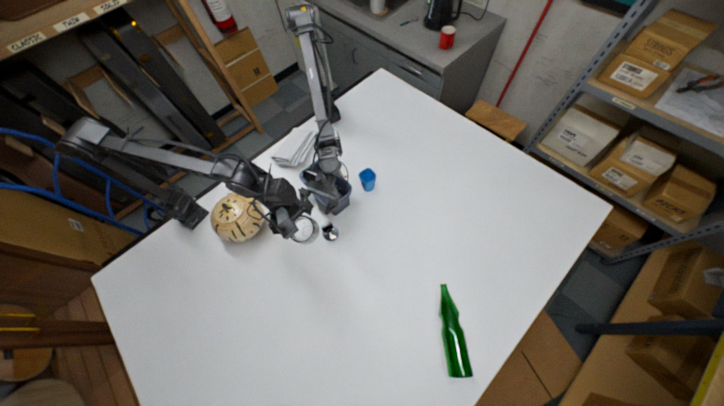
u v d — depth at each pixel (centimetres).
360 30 182.3
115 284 102.4
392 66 181.7
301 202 77.9
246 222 95.9
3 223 118.8
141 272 103.9
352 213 108.9
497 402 138.3
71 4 128.1
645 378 131.1
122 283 102.4
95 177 184.6
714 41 110.4
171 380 85.8
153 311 96.5
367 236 103.7
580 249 95.2
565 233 98.3
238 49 234.3
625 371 133.0
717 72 115.2
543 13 142.8
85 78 178.0
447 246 99.4
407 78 178.3
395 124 129.7
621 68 108.6
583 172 147.3
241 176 63.8
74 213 167.7
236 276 100.3
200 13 203.1
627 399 127.9
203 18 206.4
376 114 133.8
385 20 171.1
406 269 96.6
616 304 164.4
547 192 106.6
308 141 124.5
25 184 168.8
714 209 140.0
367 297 93.1
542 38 156.4
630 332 124.5
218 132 227.8
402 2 195.8
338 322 90.1
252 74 254.8
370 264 98.5
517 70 179.4
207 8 195.1
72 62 172.2
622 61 107.0
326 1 188.1
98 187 189.1
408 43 158.1
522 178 110.4
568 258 94.0
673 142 125.8
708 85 108.1
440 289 92.5
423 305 90.5
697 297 128.8
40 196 172.5
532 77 175.1
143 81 177.5
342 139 127.8
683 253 147.9
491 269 94.3
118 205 204.5
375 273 96.8
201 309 95.6
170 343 91.0
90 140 61.9
